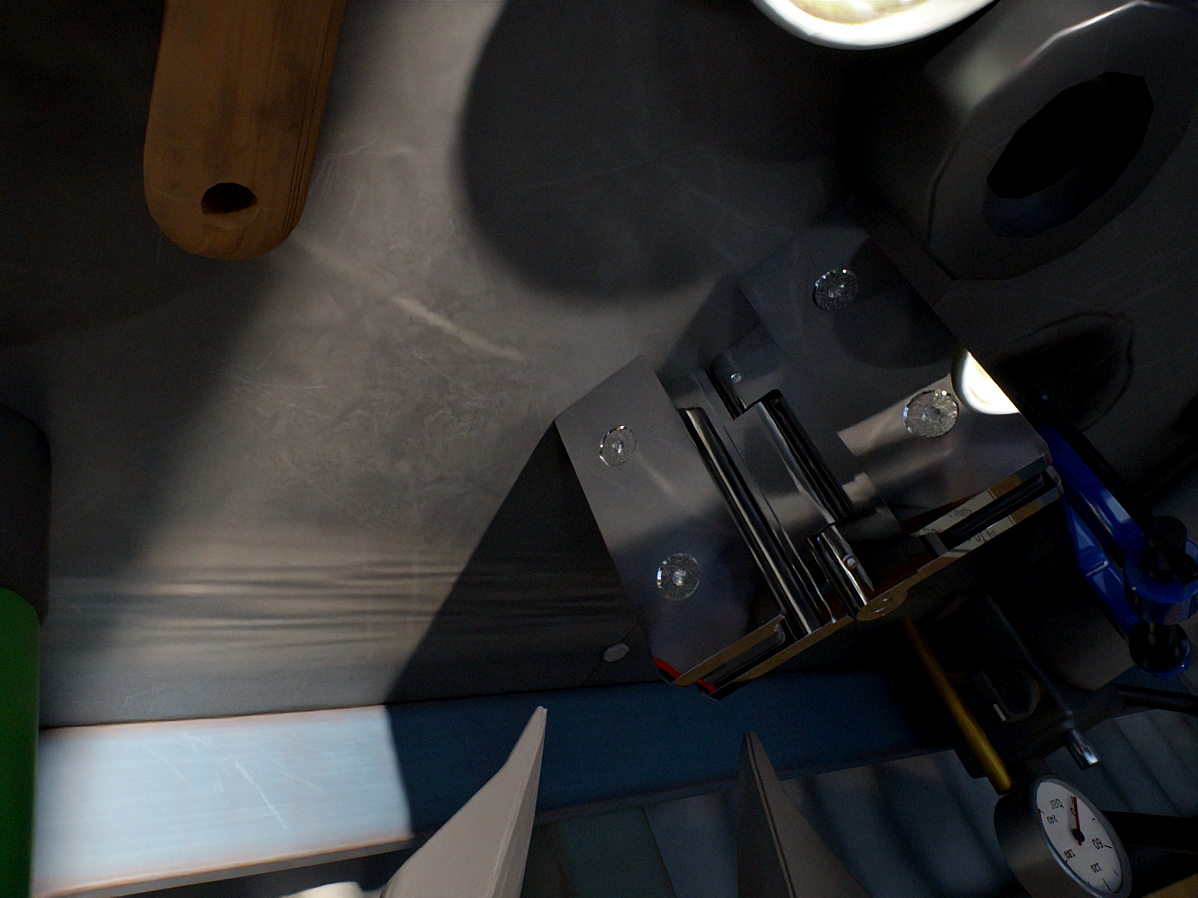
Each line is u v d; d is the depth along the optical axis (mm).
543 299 245
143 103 171
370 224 209
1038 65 189
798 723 520
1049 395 335
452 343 246
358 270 217
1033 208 238
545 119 204
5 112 163
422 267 223
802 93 224
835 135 238
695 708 486
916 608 543
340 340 232
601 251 239
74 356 208
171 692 329
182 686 328
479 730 408
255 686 346
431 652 375
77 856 294
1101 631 494
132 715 332
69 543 253
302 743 362
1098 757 515
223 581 290
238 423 241
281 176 147
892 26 191
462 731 403
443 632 366
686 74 208
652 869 429
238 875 326
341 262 214
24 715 174
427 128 196
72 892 288
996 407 212
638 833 439
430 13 177
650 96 209
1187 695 558
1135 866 639
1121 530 332
